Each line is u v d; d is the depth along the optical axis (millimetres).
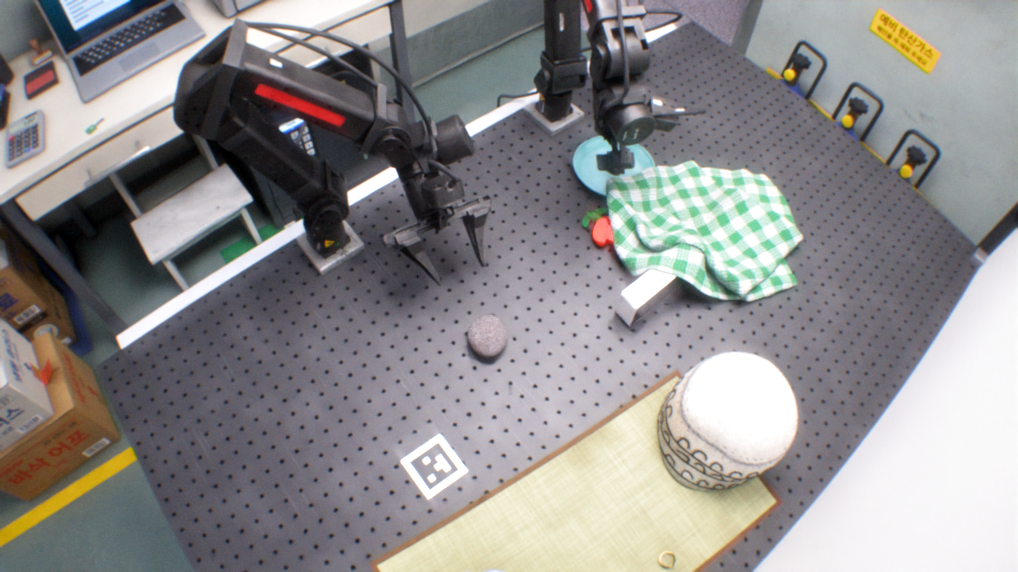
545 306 960
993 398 455
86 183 1197
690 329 940
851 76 1500
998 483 328
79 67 1279
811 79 1625
